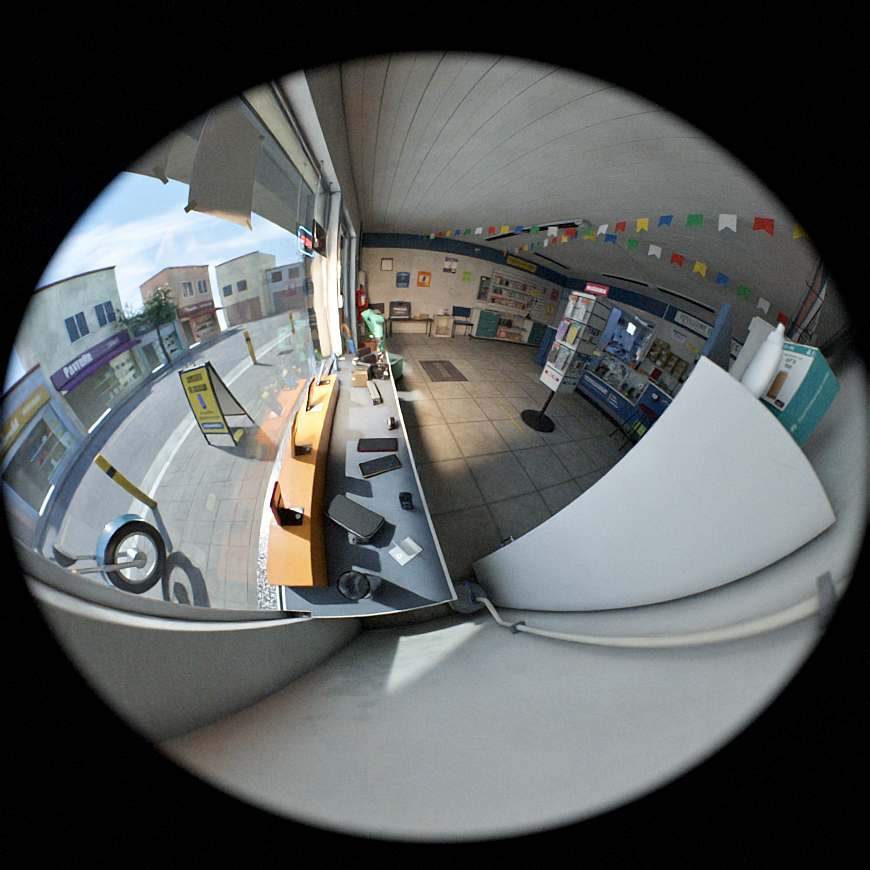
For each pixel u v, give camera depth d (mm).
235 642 92
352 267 1978
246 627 138
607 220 553
